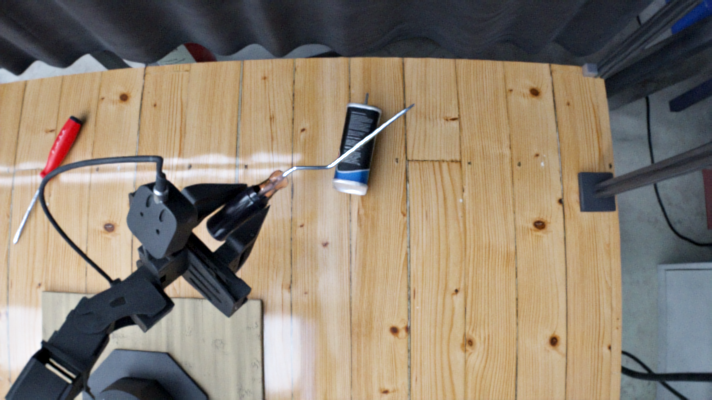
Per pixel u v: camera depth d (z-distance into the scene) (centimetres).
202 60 112.7
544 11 58.5
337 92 69.0
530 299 65.5
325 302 65.3
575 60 149.0
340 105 68.7
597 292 65.6
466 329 64.9
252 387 62.6
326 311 65.1
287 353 64.4
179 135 68.1
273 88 69.0
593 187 66.1
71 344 33.2
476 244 66.4
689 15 138.9
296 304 65.2
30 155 67.6
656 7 152.5
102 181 67.2
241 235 43.8
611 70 66.0
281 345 64.5
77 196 66.9
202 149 67.8
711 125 147.0
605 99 69.3
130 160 29.6
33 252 65.7
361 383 63.9
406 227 66.6
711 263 112.6
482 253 66.2
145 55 66.5
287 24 62.0
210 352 63.1
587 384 63.9
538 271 66.0
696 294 118.7
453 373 64.2
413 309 65.2
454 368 64.2
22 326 64.3
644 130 146.3
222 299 41.3
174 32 65.8
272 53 68.9
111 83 69.1
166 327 63.4
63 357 31.1
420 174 67.6
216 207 48.4
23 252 65.7
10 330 64.1
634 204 143.1
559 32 66.6
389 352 64.5
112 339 63.1
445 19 62.8
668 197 143.5
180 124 68.3
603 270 66.0
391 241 66.4
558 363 64.3
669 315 131.7
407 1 59.2
